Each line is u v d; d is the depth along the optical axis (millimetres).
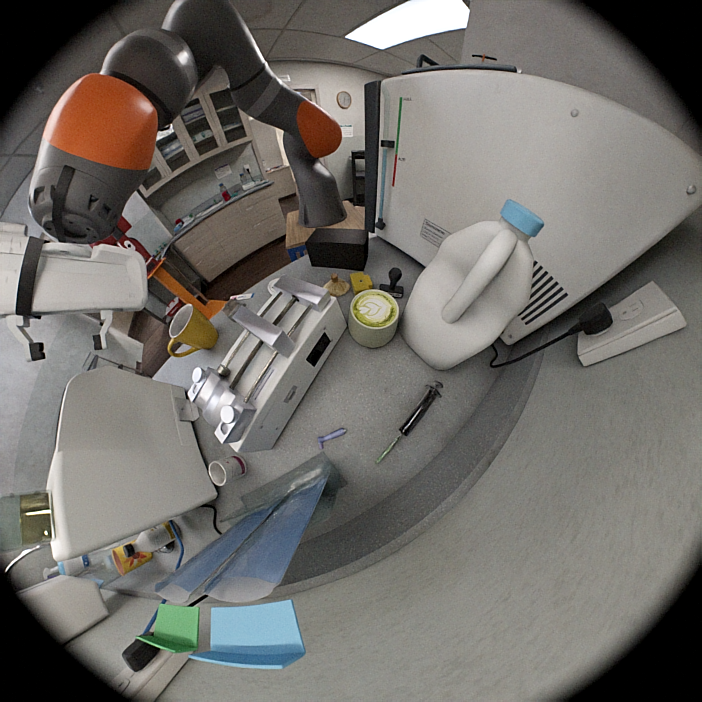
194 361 313
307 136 242
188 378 294
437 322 191
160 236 905
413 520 115
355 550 107
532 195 81
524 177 73
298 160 349
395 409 256
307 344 228
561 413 80
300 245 543
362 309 257
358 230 341
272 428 216
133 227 587
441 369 264
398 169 211
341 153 1589
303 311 240
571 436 55
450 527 88
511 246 82
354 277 353
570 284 95
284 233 1902
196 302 1274
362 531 139
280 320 225
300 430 249
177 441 178
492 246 88
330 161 1649
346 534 146
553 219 76
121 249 59
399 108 100
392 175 232
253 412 178
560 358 126
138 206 503
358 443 237
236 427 154
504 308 138
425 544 85
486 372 266
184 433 205
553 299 129
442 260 179
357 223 570
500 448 129
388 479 208
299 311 241
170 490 106
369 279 348
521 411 143
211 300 1638
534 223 62
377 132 165
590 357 66
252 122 1203
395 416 251
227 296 1643
